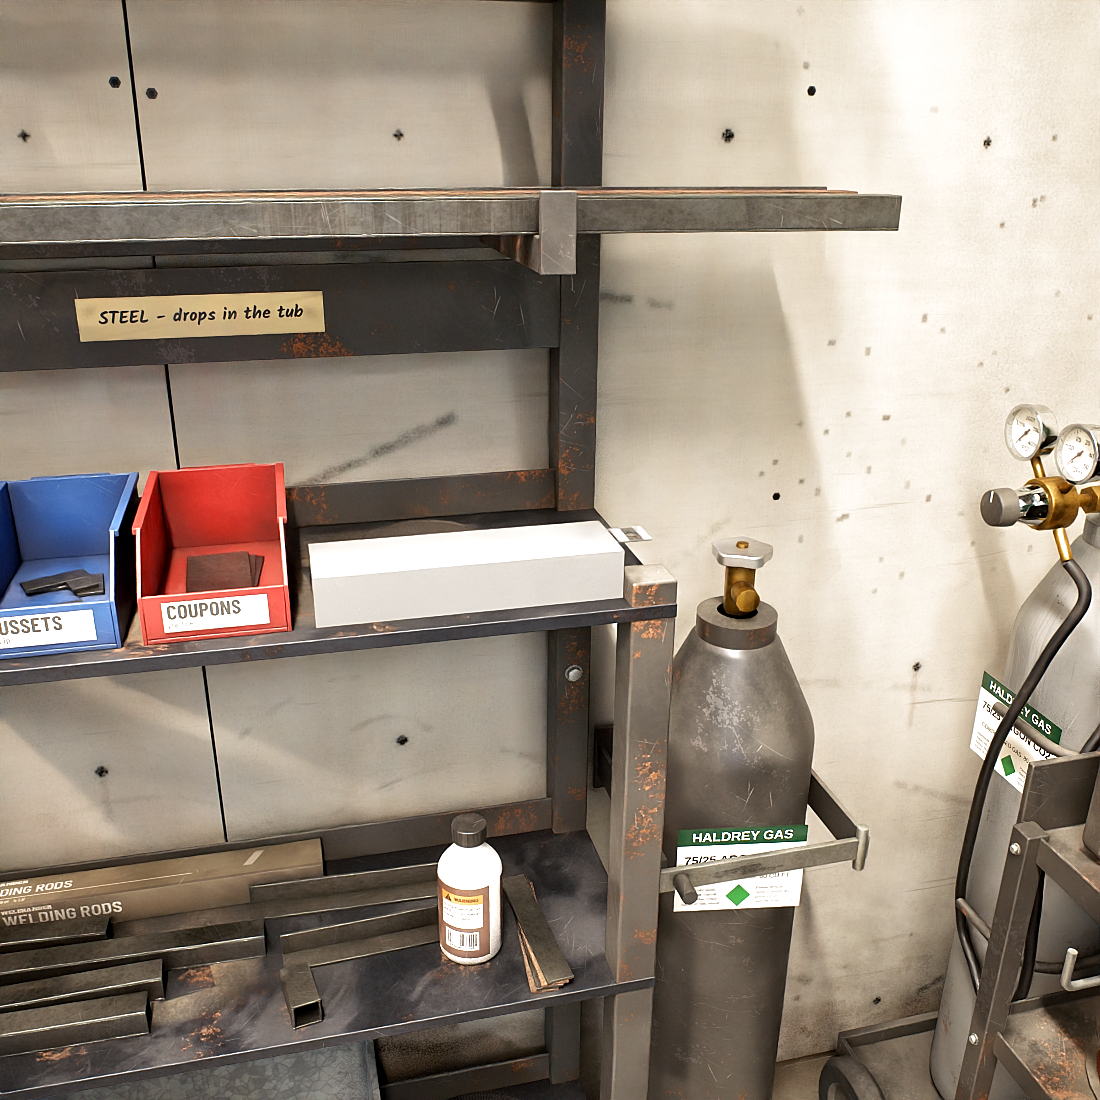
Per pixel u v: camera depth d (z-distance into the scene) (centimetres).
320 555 81.9
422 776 117.0
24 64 83.9
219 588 82.9
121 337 88.2
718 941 109.7
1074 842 100.6
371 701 112.1
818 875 137.2
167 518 91.6
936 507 121.0
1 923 100.6
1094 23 104.8
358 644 78.4
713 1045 115.0
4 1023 88.5
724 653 102.9
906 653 127.6
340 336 92.7
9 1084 85.7
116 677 104.2
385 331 93.5
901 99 102.8
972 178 107.6
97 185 88.3
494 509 103.2
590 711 119.3
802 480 115.4
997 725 116.2
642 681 85.8
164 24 85.3
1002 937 102.9
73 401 94.0
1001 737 108.5
